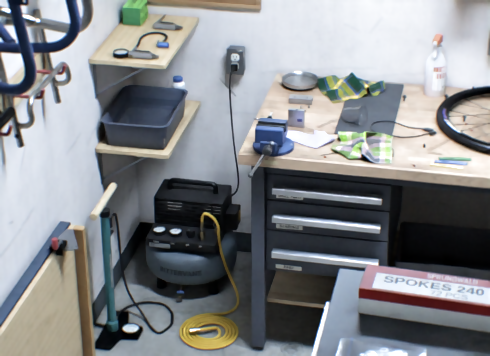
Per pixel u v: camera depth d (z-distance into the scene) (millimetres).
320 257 4443
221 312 4972
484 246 4820
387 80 4860
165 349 4745
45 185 4180
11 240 3917
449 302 2249
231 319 4927
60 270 4202
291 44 4873
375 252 4420
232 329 4848
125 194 5162
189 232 4933
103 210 4570
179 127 4842
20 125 3717
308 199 4373
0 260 3840
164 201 5147
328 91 4719
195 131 5157
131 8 4767
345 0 4736
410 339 2240
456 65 4768
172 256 4947
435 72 4660
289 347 4755
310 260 4455
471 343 2228
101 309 4974
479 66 4750
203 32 4929
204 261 4942
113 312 4794
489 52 4664
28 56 3033
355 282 2412
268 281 4798
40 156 4104
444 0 4652
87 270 4375
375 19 4748
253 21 4860
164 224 5041
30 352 3985
